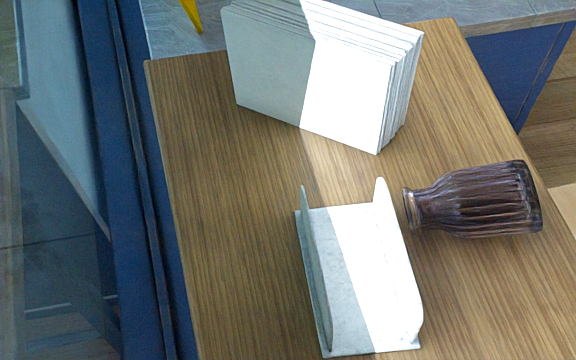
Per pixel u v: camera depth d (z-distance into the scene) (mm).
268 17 665
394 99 689
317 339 649
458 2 994
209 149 772
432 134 774
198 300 674
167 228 1233
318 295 655
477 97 801
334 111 724
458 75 819
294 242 705
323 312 626
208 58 846
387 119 714
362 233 704
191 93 817
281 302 670
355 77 658
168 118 797
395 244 630
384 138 747
